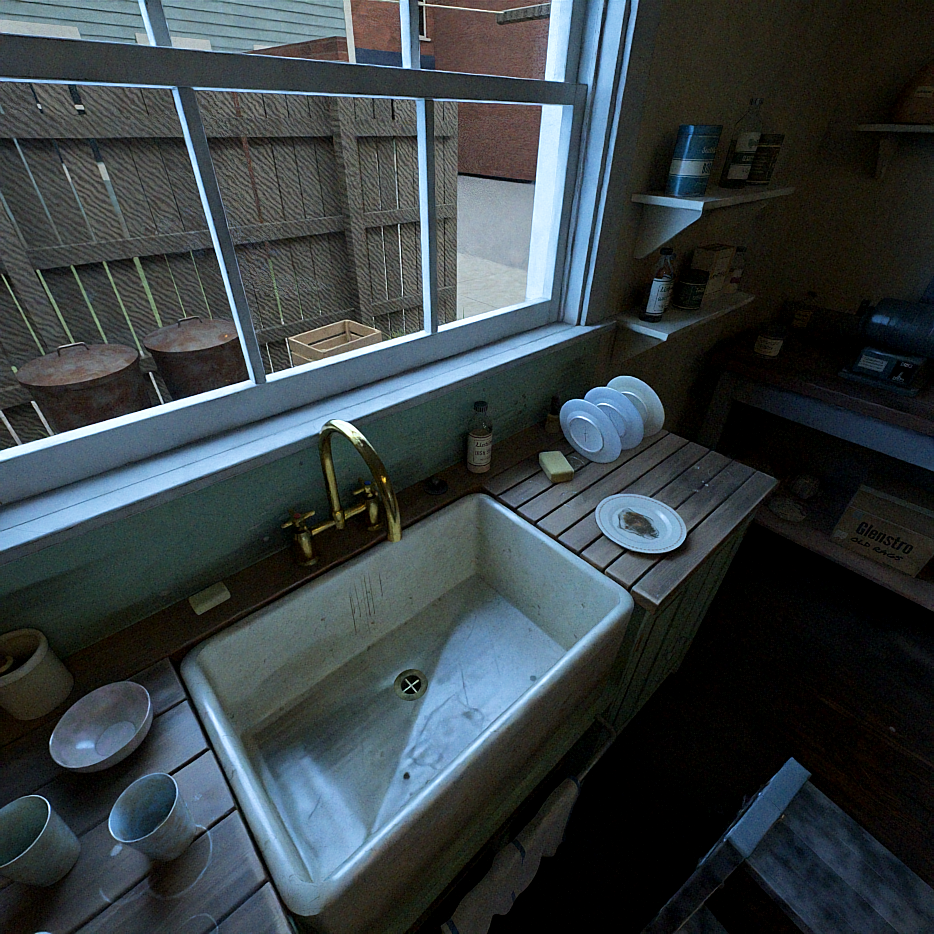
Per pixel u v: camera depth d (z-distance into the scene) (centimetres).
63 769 67.3
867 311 171.1
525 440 138.0
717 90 133.5
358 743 97.5
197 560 89.2
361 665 111.3
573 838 137.5
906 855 135.5
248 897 57.1
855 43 177.0
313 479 98.7
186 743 70.3
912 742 160.4
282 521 98.2
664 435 141.6
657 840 137.4
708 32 120.1
